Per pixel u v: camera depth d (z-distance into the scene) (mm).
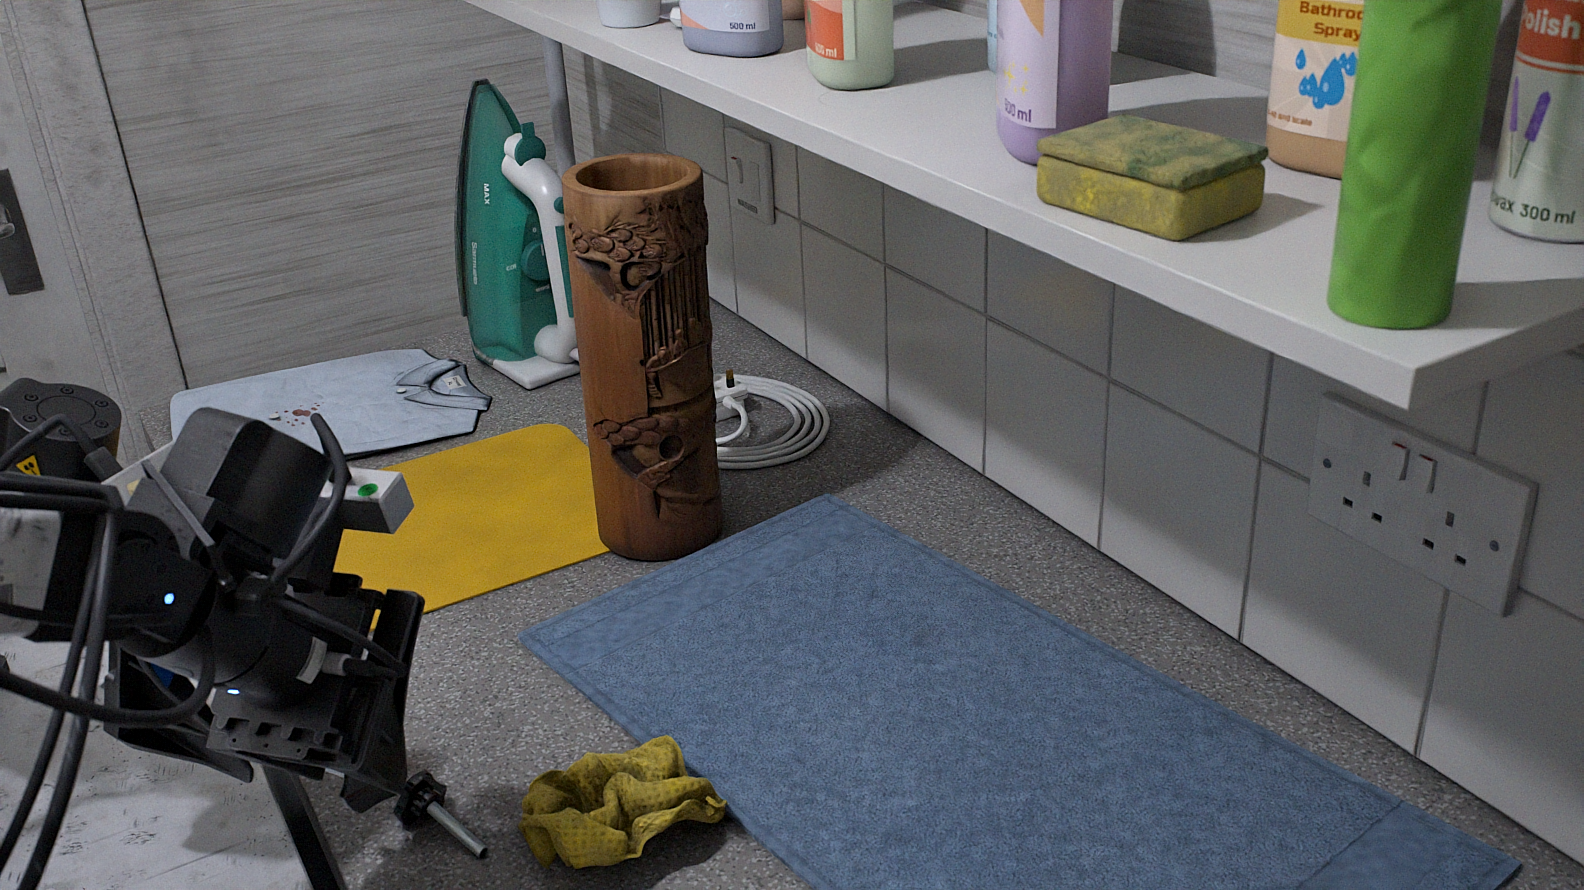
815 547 1199
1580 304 579
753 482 1310
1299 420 947
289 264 1880
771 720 1004
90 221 1728
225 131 1779
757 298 1593
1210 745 958
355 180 1882
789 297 1526
